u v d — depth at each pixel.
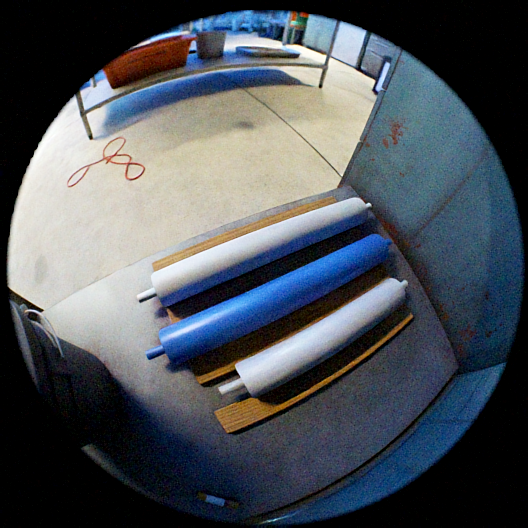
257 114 1.066
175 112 1.042
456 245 0.360
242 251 0.408
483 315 0.321
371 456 0.316
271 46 1.237
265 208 0.783
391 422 0.351
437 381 0.391
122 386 0.335
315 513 0.221
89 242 0.660
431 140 0.312
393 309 0.405
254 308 0.367
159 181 0.797
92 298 0.396
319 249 0.486
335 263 0.416
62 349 0.200
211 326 0.348
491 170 0.214
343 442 0.333
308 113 1.135
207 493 0.260
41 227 0.658
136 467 0.260
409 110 0.317
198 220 0.737
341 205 0.480
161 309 0.410
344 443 0.332
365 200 0.576
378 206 0.541
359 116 1.234
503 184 0.200
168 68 0.924
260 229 0.446
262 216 0.520
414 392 0.380
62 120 1.118
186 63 1.002
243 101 1.134
